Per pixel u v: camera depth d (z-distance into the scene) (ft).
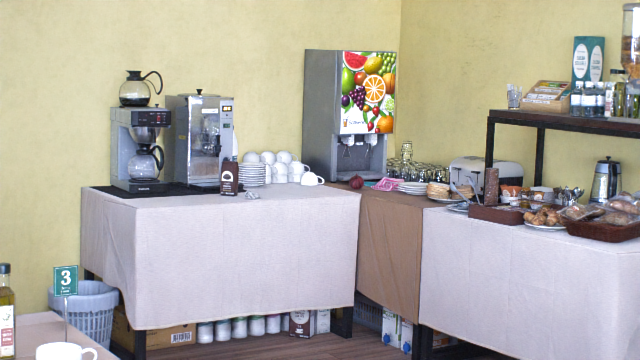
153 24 16.740
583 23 15.788
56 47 15.869
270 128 18.265
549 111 15.531
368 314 17.576
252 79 17.928
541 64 16.574
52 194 16.138
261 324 16.870
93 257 15.988
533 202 14.936
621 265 12.304
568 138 16.158
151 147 16.380
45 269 16.229
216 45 17.443
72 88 16.102
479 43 17.784
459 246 14.670
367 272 16.614
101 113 16.430
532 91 16.146
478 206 14.413
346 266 16.662
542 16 16.506
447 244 14.891
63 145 16.138
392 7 19.453
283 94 18.328
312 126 18.257
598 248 12.523
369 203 16.490
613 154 15.412
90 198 15.990
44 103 15.876
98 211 15.726
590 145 15.784
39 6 15.633
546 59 16.477
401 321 16.434
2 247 15.789
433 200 16.187
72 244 16.434
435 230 15.106
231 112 16.753
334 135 17.711
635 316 12.596
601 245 12.723
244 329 16.710
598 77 15.191
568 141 16.161
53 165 16.087
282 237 15.878
